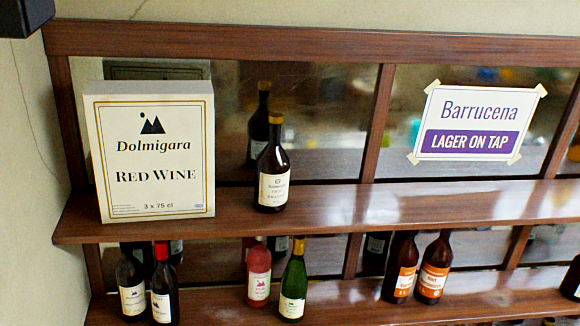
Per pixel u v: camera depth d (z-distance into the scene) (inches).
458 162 54.15
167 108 38.55
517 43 46.78
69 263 46.10
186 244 53.84
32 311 35.99
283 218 45.67
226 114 46.43
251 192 49.42
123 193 41.68
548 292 60.81
